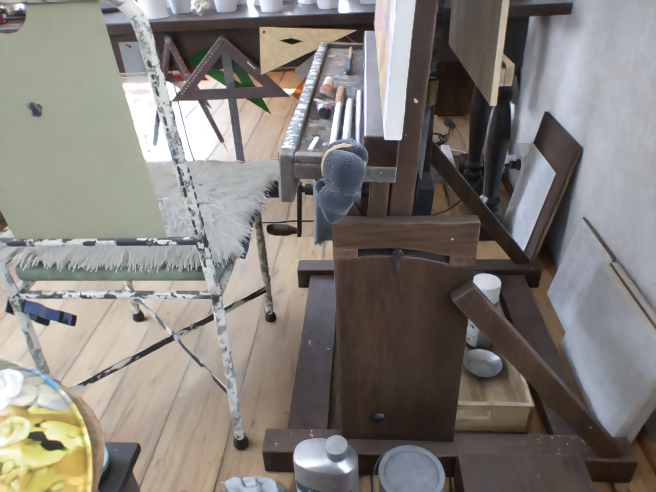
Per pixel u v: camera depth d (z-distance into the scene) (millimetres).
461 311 835
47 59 685
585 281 1282
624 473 969
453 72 1909
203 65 1478
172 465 1069
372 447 1003
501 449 985
